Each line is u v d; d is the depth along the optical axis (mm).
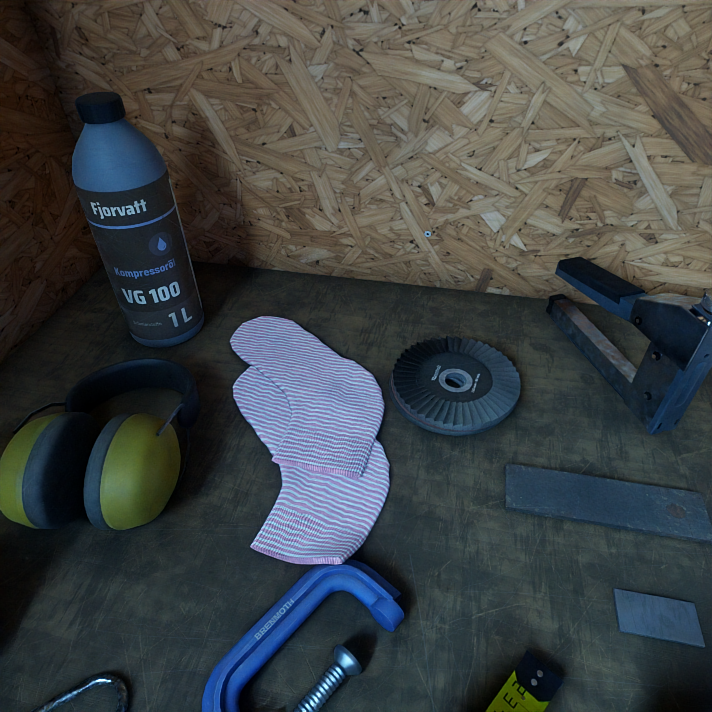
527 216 603
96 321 638
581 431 508
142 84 591
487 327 624
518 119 538
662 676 354
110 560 416
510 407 509
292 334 608
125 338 614
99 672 358
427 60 520
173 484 432
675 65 483
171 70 575
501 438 502
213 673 343
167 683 353
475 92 530
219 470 478
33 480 384
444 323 630
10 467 389
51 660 363
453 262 660
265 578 405
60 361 586
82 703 345
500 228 619
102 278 705
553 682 340
